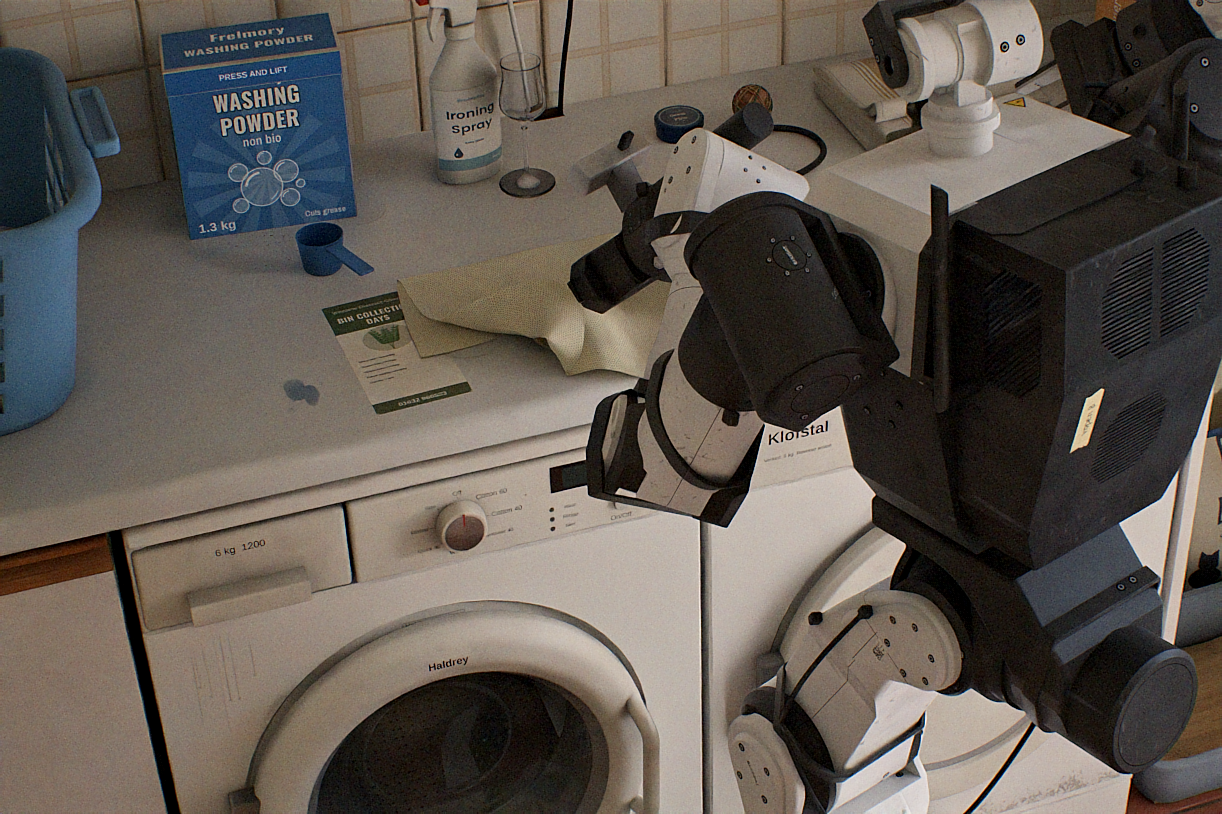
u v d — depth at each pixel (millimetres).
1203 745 2903
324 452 2010
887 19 1607
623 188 1979
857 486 2294
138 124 2403
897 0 1612
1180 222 1542
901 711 2035
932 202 1512
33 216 2234
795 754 2057
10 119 2208
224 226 2336
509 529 2157
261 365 2128
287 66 2247
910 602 1824
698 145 1853
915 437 1671
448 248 2306
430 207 2381
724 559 2284
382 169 2458
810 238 1578
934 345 1570
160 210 2394
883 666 1876
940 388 1584
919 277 1570
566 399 2072
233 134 2278
